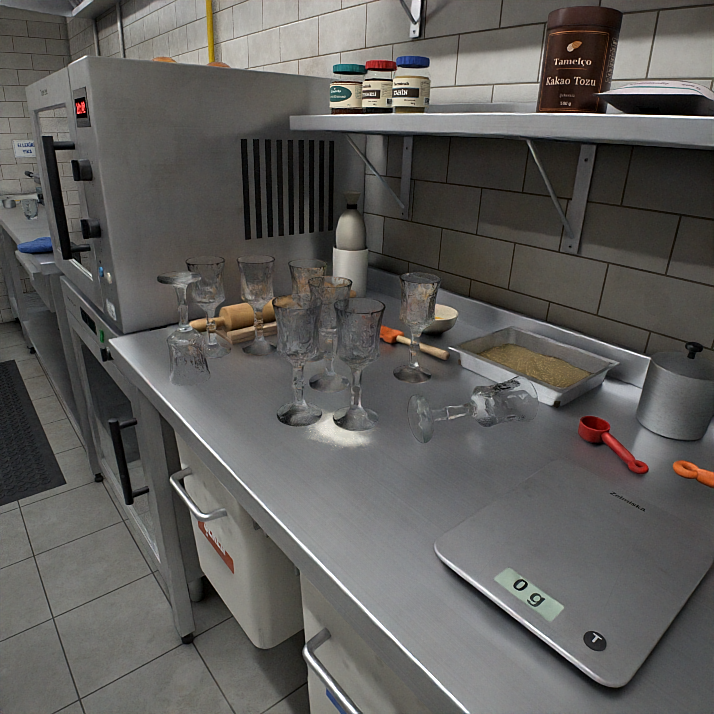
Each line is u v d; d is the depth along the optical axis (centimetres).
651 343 86.4
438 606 45.3
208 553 97.7
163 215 103.0
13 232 206.5
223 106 103.1
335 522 55.1
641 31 75.4
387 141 123.7
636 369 87.8
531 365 92.1
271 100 109.3
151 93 93.6
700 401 69.2
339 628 58.7
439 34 104.4
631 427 75.5
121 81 89.7
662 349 85.2
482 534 50.9
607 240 88.2
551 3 85.0
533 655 40.9
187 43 193.2
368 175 131.9
